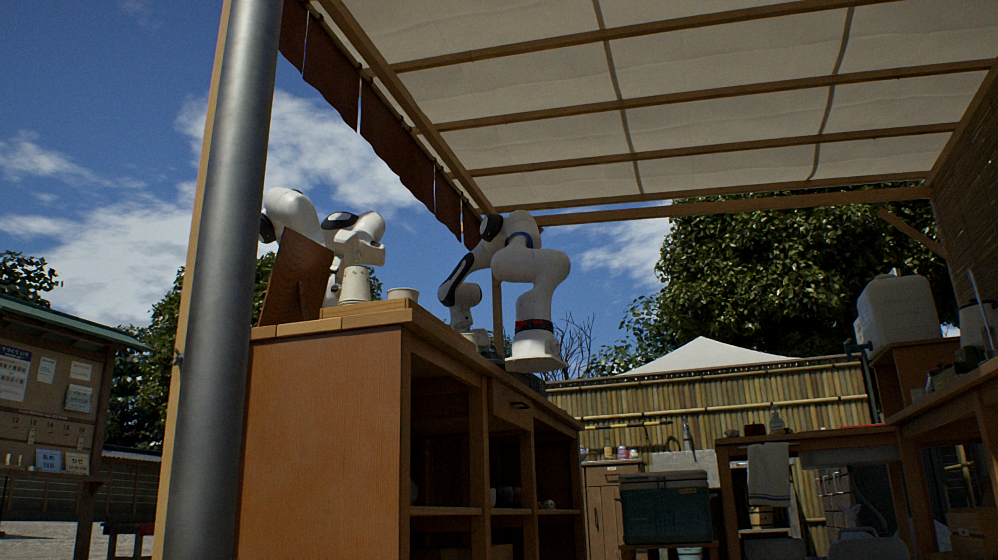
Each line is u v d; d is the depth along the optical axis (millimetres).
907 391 2676
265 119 304
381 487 1358
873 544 2665
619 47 2554
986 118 2523
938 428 2487
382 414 1408
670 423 5884
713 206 3572
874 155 3142
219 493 245
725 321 20639
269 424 1486
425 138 3126
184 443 247
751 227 20465
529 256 2139
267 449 1468
